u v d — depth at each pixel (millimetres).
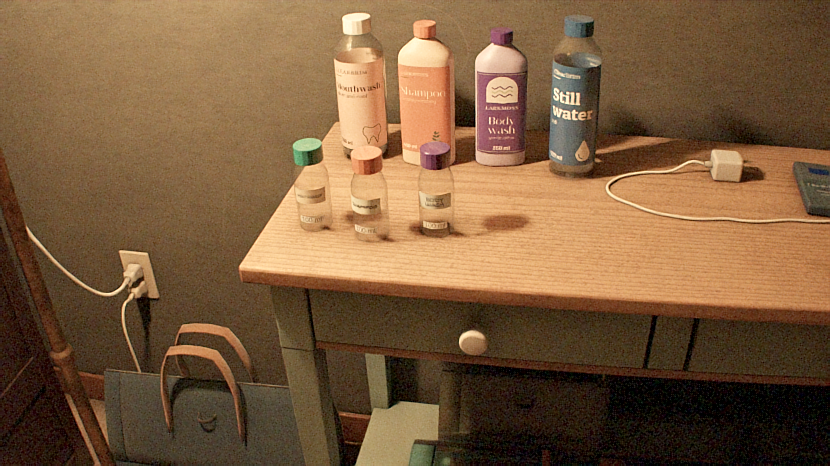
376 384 1417
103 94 1276
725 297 746
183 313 1516
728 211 895
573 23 885
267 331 1490
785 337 775
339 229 905
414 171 1027
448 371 1307
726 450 1285
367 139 1034
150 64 1225
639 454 1301
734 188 945
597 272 800
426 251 854
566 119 939
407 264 834
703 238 846
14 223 816
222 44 1180
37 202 1447
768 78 1021
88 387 1709
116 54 1228
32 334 1330
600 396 1249
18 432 1293
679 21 1010
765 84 1026
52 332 901
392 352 905
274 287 882
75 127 1327
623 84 1079
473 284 795
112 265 1490
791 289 749
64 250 1500
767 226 860
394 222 913
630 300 760
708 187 951
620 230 871
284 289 880
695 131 1091
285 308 896
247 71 1197
